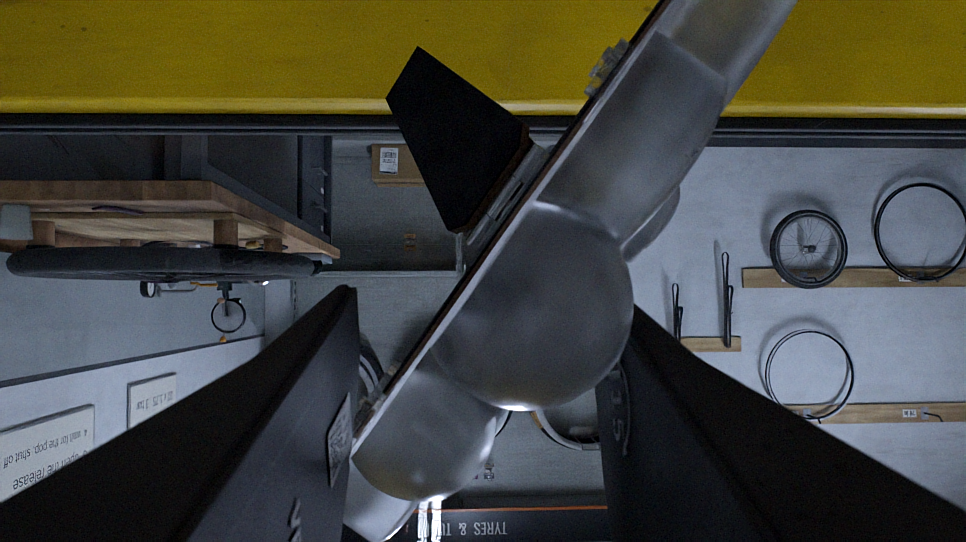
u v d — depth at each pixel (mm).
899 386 4503
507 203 139
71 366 2037
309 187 2733
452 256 4371
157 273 2015
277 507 70
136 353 2480
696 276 4473
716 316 4468
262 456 66
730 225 4498
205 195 1354
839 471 58
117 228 1700
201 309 3168
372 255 4348
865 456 60
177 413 68
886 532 51
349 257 4341
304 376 79
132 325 2449
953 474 4495
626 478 88
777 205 4518
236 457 61
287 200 2589
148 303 2586
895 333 4517
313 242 2473
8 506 54
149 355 2592
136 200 1349
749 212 4507
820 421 4295
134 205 1413
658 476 75
